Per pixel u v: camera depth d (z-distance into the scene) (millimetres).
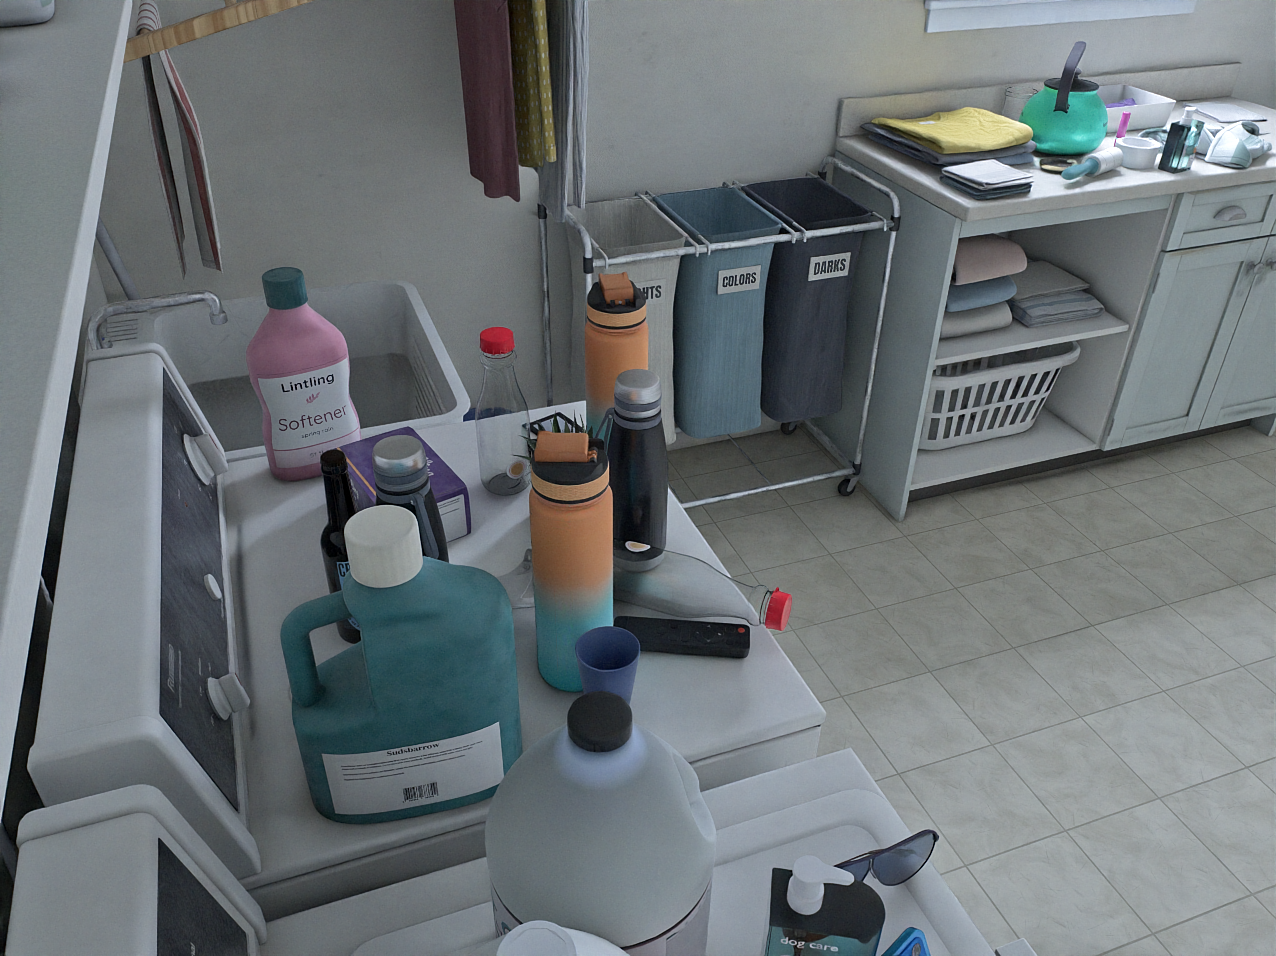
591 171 2589
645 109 2552
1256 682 2337
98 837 694
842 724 2225
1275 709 2269
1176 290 2715
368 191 2425
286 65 2224
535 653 1110
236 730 977
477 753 908
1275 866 1940
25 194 560
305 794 954
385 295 2044
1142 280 2688
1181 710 2265
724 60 2556
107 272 2320
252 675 1080
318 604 835
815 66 2648
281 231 2404
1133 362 2793
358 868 922
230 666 1042
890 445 2800
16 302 445
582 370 2616
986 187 2329
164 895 682
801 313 2598
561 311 2768
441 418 1604
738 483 2987
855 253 2562
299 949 828
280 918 851
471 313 2680
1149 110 2791
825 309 2613
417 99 2354
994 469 2859
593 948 540
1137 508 2896
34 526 324
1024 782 2099
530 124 2032
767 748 1038
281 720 1029
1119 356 2811
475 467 1409
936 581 2626
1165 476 3031
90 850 686
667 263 2381
